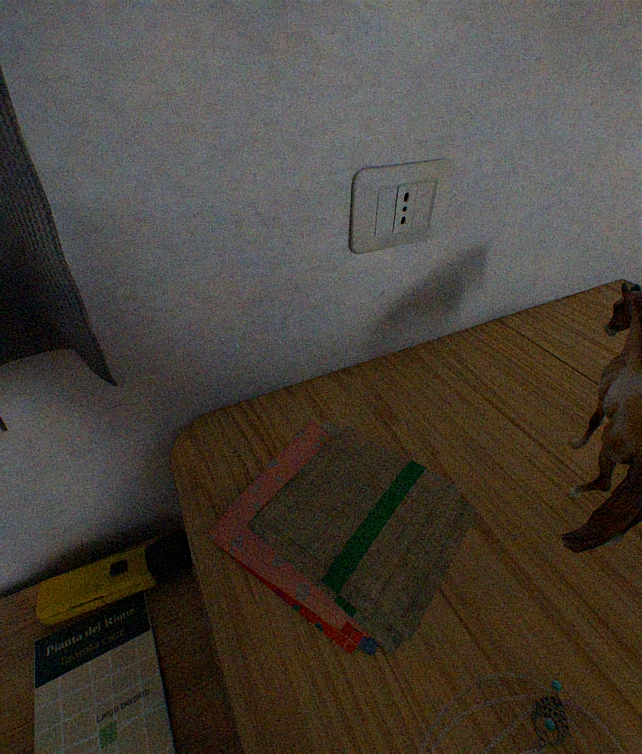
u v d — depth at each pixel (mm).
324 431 405
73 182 275
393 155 369
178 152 292
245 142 308
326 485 360
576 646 280
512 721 249
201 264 350
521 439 422
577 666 271
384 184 373
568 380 494
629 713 252
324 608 292
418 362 521
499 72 367
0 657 424
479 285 539
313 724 248
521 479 385
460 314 559
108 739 371
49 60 236
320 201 364
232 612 297
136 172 288
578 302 637
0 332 309
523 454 407
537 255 556
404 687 262
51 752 364
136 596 465
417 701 257
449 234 459
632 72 436
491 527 347
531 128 421
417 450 411
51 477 416
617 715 251
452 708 254
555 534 342
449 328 567
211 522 351
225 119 293
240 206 335
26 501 420
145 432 435
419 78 337
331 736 244
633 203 584
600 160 498
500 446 415
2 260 273
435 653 277
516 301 601
